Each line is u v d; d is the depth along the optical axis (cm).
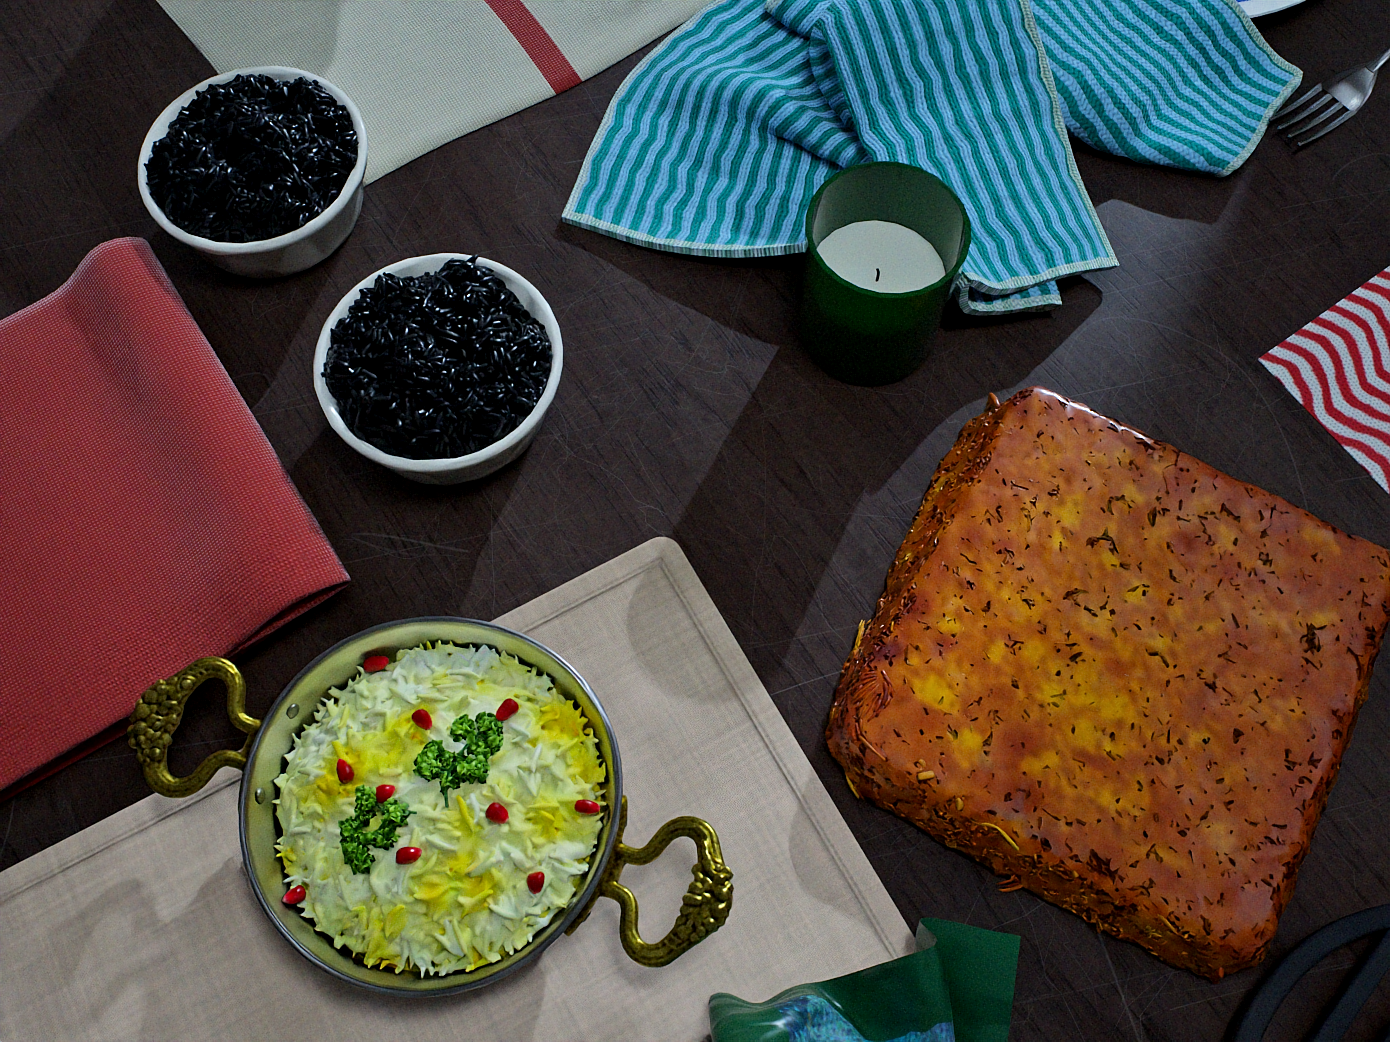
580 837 50.0
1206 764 51.9
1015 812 51.1
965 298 59.9
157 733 50.0
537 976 51.1
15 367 59.0
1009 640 53.8
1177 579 54.8
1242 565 55.1
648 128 66.8
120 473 57.1
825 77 65.7
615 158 66.1
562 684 52.2
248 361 62.0
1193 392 61.6
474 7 70.4
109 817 53.3
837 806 54.1
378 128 67.2
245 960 51.2
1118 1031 50.7
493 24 69.9
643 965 47.3
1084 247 62.5
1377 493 59.6
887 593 56.8
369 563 58.1
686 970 51.2
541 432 60.6
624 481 59.7
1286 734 52.3
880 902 52.2
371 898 48.6
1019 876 52.2
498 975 47.0
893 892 52.7
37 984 50.8
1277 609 54.4
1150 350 62.4
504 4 70.5
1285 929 52.2
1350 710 52.7
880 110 62.9
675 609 56.9
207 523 55.4
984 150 62.4
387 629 52.1
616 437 60.5
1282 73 68.3
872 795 53.4
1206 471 56.8
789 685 56.0
